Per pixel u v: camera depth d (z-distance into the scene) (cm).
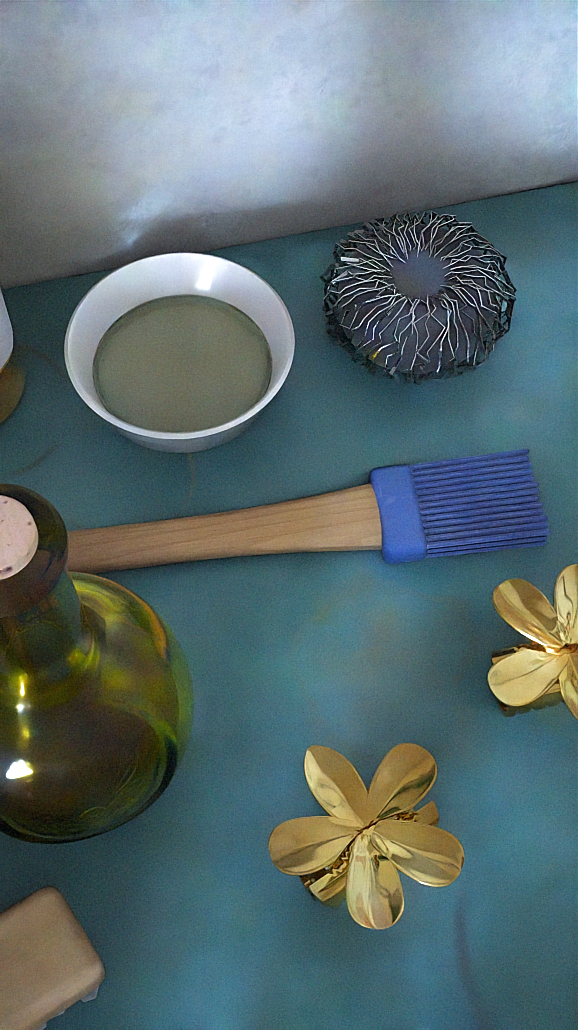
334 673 45.5
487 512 47.4
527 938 41.3
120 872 42.3
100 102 46.8
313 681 45.4
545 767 44.0
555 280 53.7
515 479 48.0
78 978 37.5
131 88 46.6
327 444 50.0
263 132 49.9
